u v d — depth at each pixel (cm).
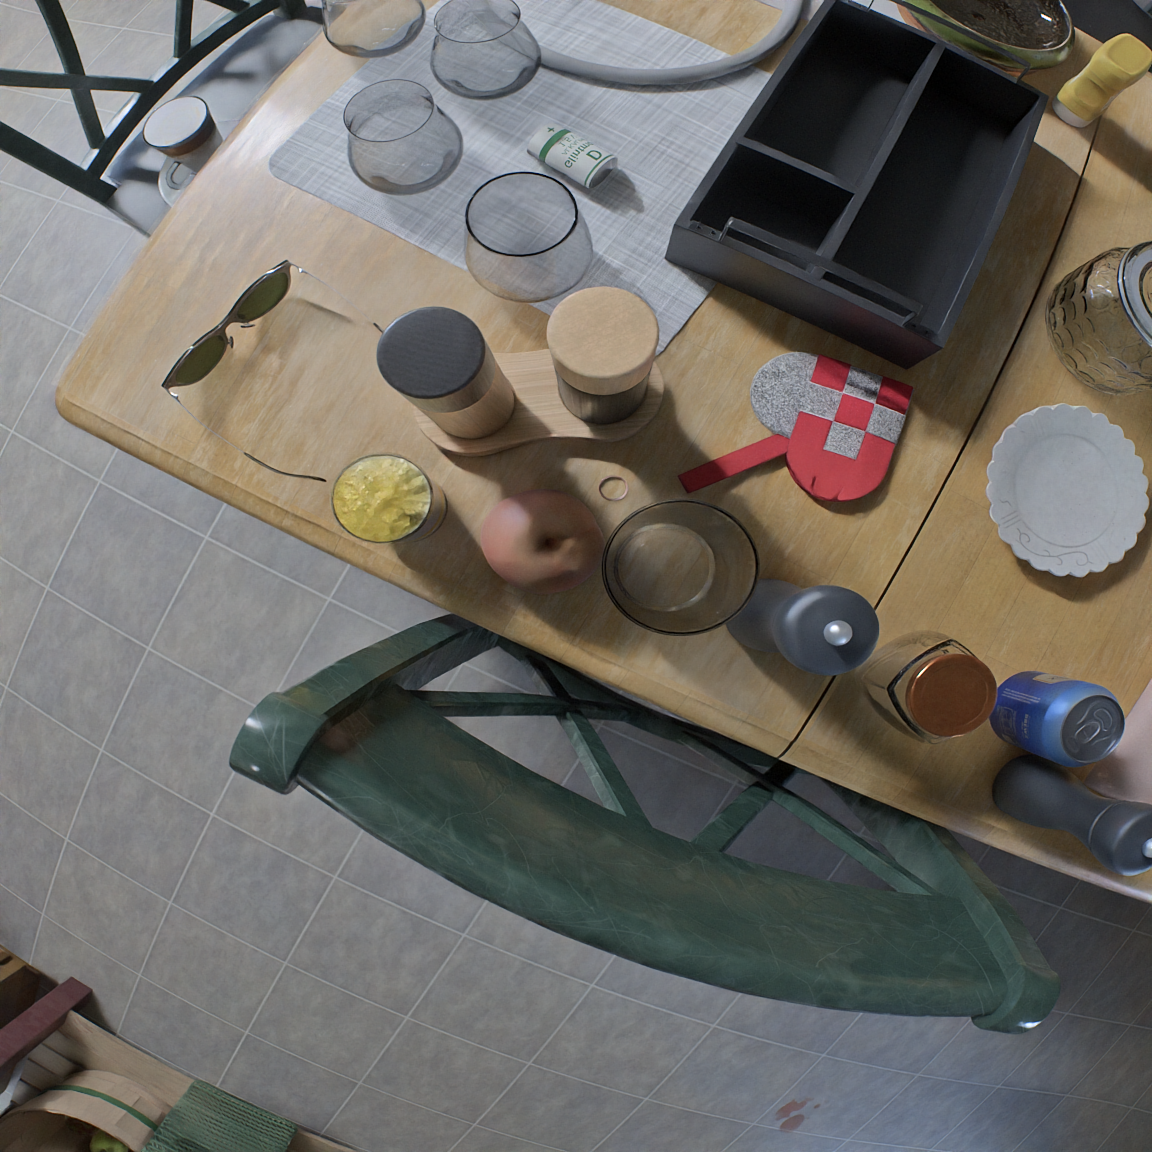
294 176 69.1
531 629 68.8
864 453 67.4
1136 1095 141.8
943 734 58.0
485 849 46.8
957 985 46.5
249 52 99.7
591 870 49.8
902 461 68.8
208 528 144.6
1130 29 79.2
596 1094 142.3
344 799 45.9
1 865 143.0
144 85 92.7
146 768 143.7
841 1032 142.6
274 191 69.3
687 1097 142.3
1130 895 69.2
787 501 68.7
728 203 68.5
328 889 143.2
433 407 52.9
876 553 68.6
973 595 68.6
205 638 144.2
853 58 68.9
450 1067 142.4
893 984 46.2
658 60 69.4
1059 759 57.4
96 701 143.9
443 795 49.7
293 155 69.2
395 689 57.9
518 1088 142.3
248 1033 142.4
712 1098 142.3
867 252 68.5
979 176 68.8
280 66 99.6
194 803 143.5
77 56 77.4
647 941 45.8
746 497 68.7
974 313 69.1
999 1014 44.9
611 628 68.5
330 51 69.6
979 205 67.5
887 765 68.3
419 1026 142.6
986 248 61.1
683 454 68.8
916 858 67.2
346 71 69.6
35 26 147.3
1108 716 56.5
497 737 143.9
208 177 69.3
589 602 68.5
